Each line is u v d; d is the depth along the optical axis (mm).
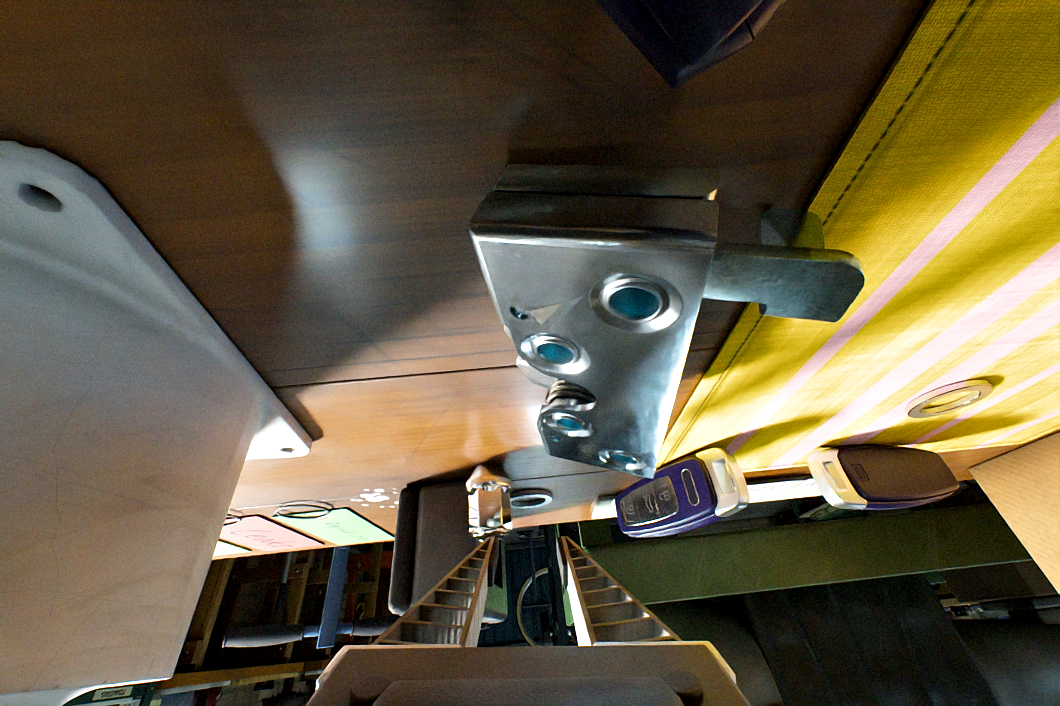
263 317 108
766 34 66
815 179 89
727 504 192
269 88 66
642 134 77
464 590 132
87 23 57
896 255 109
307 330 113
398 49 63
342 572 881
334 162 76
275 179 78
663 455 219
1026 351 161
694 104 74
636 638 105
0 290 74
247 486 203
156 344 93
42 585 67
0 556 64
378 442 177
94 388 81
